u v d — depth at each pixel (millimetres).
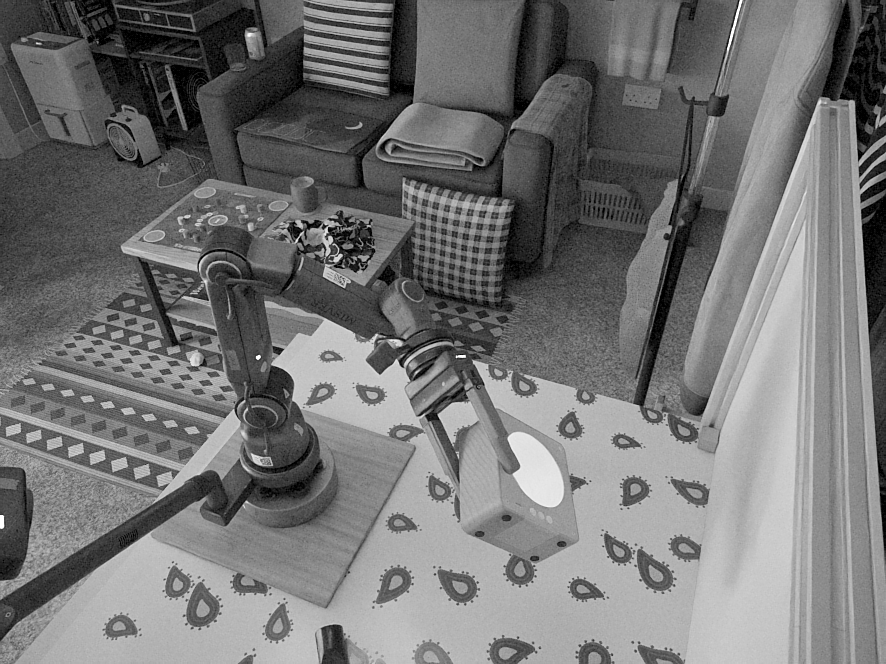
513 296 2582
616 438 1135
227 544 987
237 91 2642
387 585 948
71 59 3253
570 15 2743
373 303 813
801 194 833
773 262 902
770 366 807
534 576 955
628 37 2515
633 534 1002
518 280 2659
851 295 514
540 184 2311
